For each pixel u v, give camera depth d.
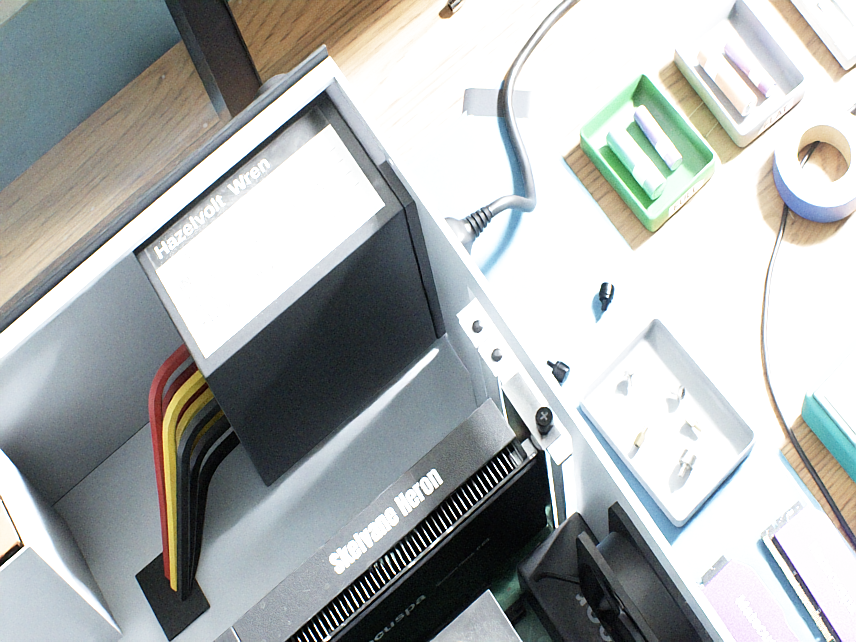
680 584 0.669
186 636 0.862
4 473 0.774
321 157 0.787
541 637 0.821
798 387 0.886
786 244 0.922
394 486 0.748
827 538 0.840
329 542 0.742
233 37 0.955
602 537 0.782
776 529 0.850
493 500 0.739
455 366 0.899
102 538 0.893
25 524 0.749
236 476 0.894
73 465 0.892
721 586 0.840
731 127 0.943
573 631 0.779
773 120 0.948
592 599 0.756
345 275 0.775
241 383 0.778
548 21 1.002
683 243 0.933
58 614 0.797
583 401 0.898
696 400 0.889
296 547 0.872
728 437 0.878
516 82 0.996
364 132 0.789
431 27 1.023
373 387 0.883
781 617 0.828
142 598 0.874
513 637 0.686
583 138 0.952
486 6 1.023
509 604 0.831
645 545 0.688
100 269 0.766
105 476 0.908
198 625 0.863
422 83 1.007
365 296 0.804
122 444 0.916
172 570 0.862
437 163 0.980
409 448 0.884
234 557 0.875
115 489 0.903
